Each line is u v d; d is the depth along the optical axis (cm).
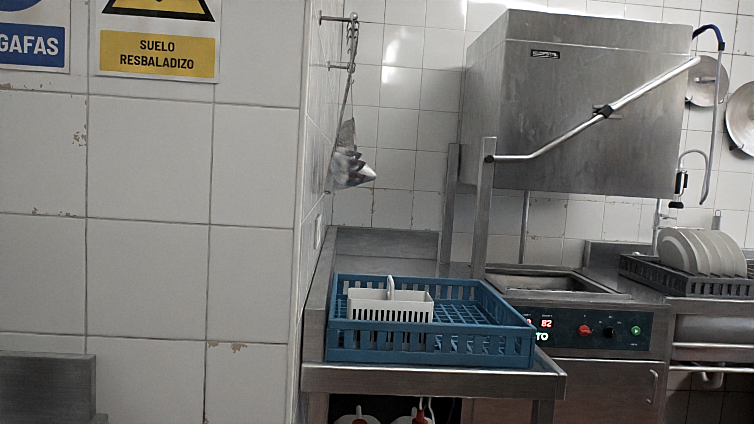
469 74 228.9
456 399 211.8
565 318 186.8
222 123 82.5
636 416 191.4
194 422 87.1
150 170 82.5
